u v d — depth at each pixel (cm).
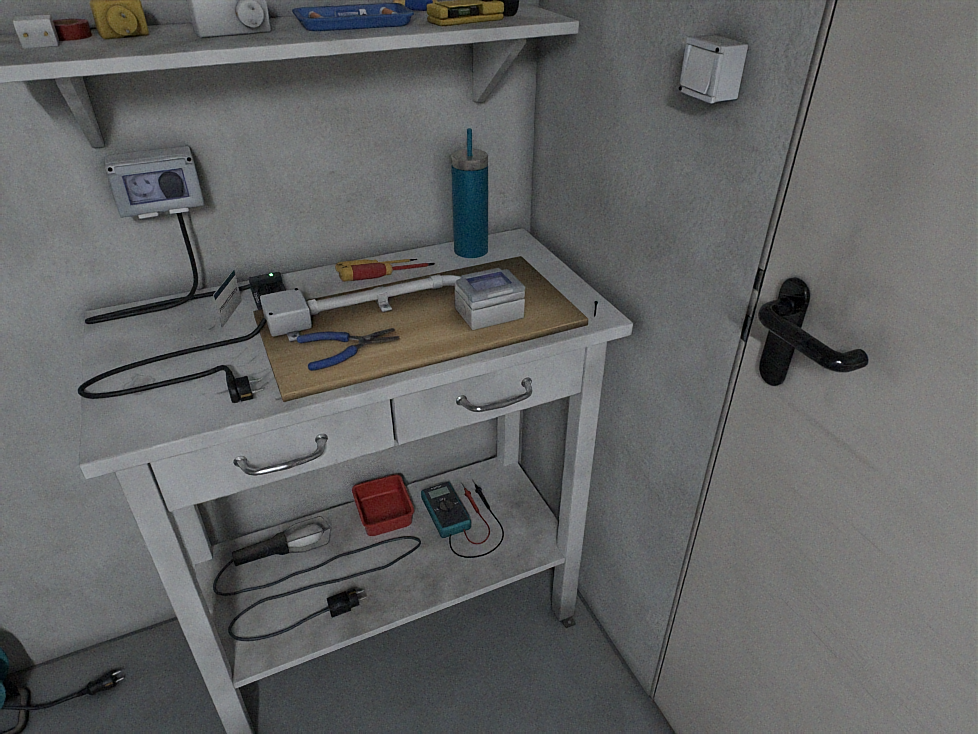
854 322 84.5
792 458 99.9
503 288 118.9
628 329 125.9
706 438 117.3
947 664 84.2
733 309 103.4
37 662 167.8
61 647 168.4
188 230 128.3
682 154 105.6
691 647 139.0
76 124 112.1
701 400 116.0
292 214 134.8
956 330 73.1
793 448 99.3
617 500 152.6
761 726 123.3
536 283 134.1
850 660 99.1
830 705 105.3
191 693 162.2
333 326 121.2
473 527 170.8
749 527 112.8
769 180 91.1
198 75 115.6
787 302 90.8
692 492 125.0
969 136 67.3
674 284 115.1
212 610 151.5
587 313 128.1
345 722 156.9
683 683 145.7
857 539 92.4
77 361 132.7
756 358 101.8
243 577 158.5
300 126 126.7
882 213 77.6
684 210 108.3
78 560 157.0
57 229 119.1
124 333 121.7
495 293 117.4
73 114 111.2
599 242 133.6
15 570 151.6
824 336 89.3
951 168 69.6
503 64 122.5
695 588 132.3
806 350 83.5
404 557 163.3
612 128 120.6
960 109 67.4
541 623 177.6
